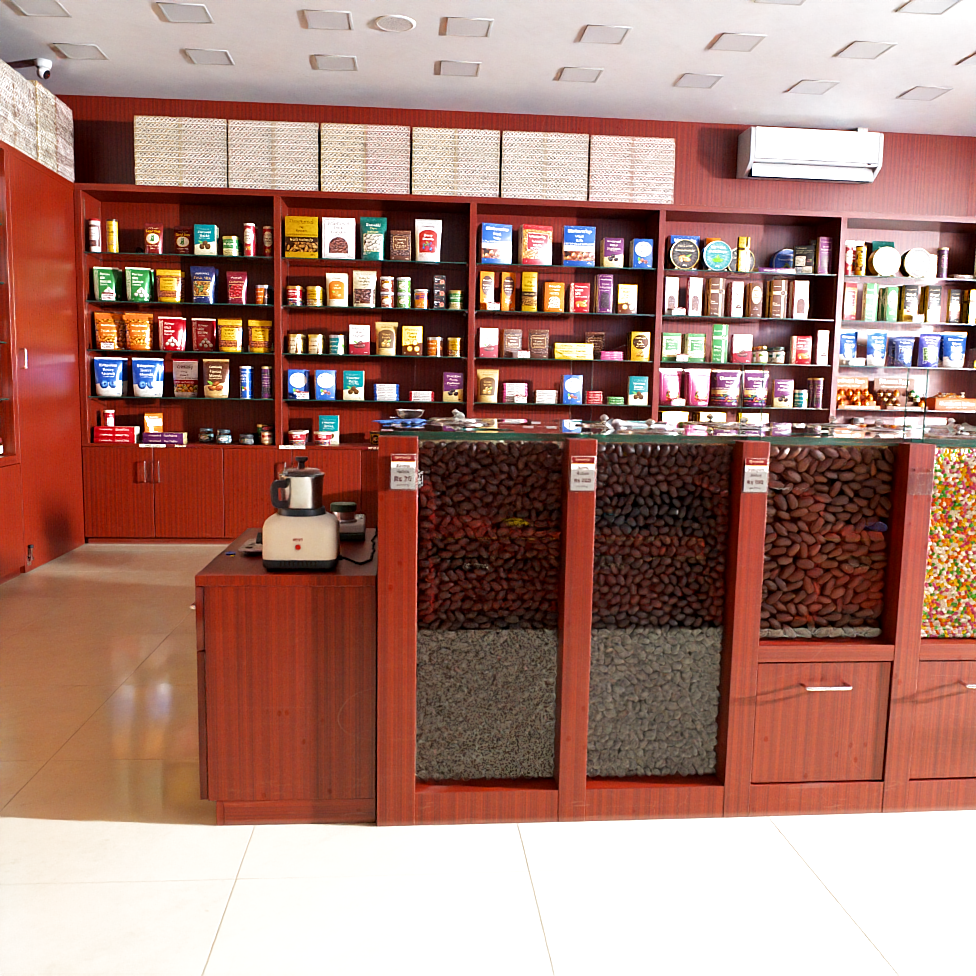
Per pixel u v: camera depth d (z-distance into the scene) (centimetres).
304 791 209.7
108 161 566.2
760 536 209.8
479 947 165.5
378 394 565.1
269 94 553.8
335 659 206.6
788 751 217.6
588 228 564.2
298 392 558.5
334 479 565.7
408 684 206.8
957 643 218.2
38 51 485.1
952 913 178.6
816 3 407.6
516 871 192.0
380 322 564.2
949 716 220.2
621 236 598.4
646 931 171.4
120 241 571.4
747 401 587.8
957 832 211.9
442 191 554.0
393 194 548.1
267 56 488.7
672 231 600.9
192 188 537.5
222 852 197.2
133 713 278.4
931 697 219.2
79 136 562.9
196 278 547.9
